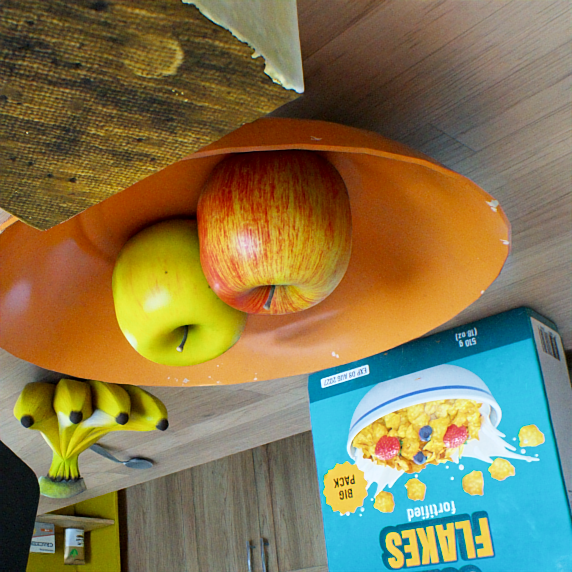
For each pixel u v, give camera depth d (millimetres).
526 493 600
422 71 376
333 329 533
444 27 351
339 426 717
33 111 230
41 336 508
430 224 437
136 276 449
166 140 245
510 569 598
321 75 375
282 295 421
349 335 530
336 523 703
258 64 217
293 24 234
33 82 219
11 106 228
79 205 276
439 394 659
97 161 253
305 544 3221
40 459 991
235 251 389
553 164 452
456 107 401
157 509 3905
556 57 373
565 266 570
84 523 3873
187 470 3788
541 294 611
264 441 962
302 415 871
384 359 699
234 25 207
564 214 503
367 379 707
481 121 413
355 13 341
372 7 338
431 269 465
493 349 636
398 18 345
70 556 3907
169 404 815
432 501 647
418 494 656
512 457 611
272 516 3361
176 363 478
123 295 456
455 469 639
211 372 565
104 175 261
